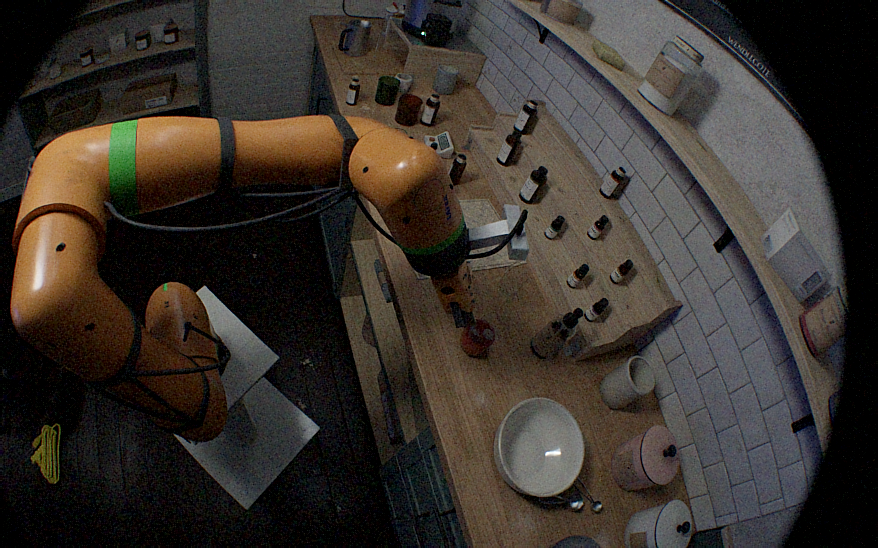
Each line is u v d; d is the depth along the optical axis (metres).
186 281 1.748
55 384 1.310
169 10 1.310
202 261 1.821
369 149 0.472
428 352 0.834
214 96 1.925
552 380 0.868
